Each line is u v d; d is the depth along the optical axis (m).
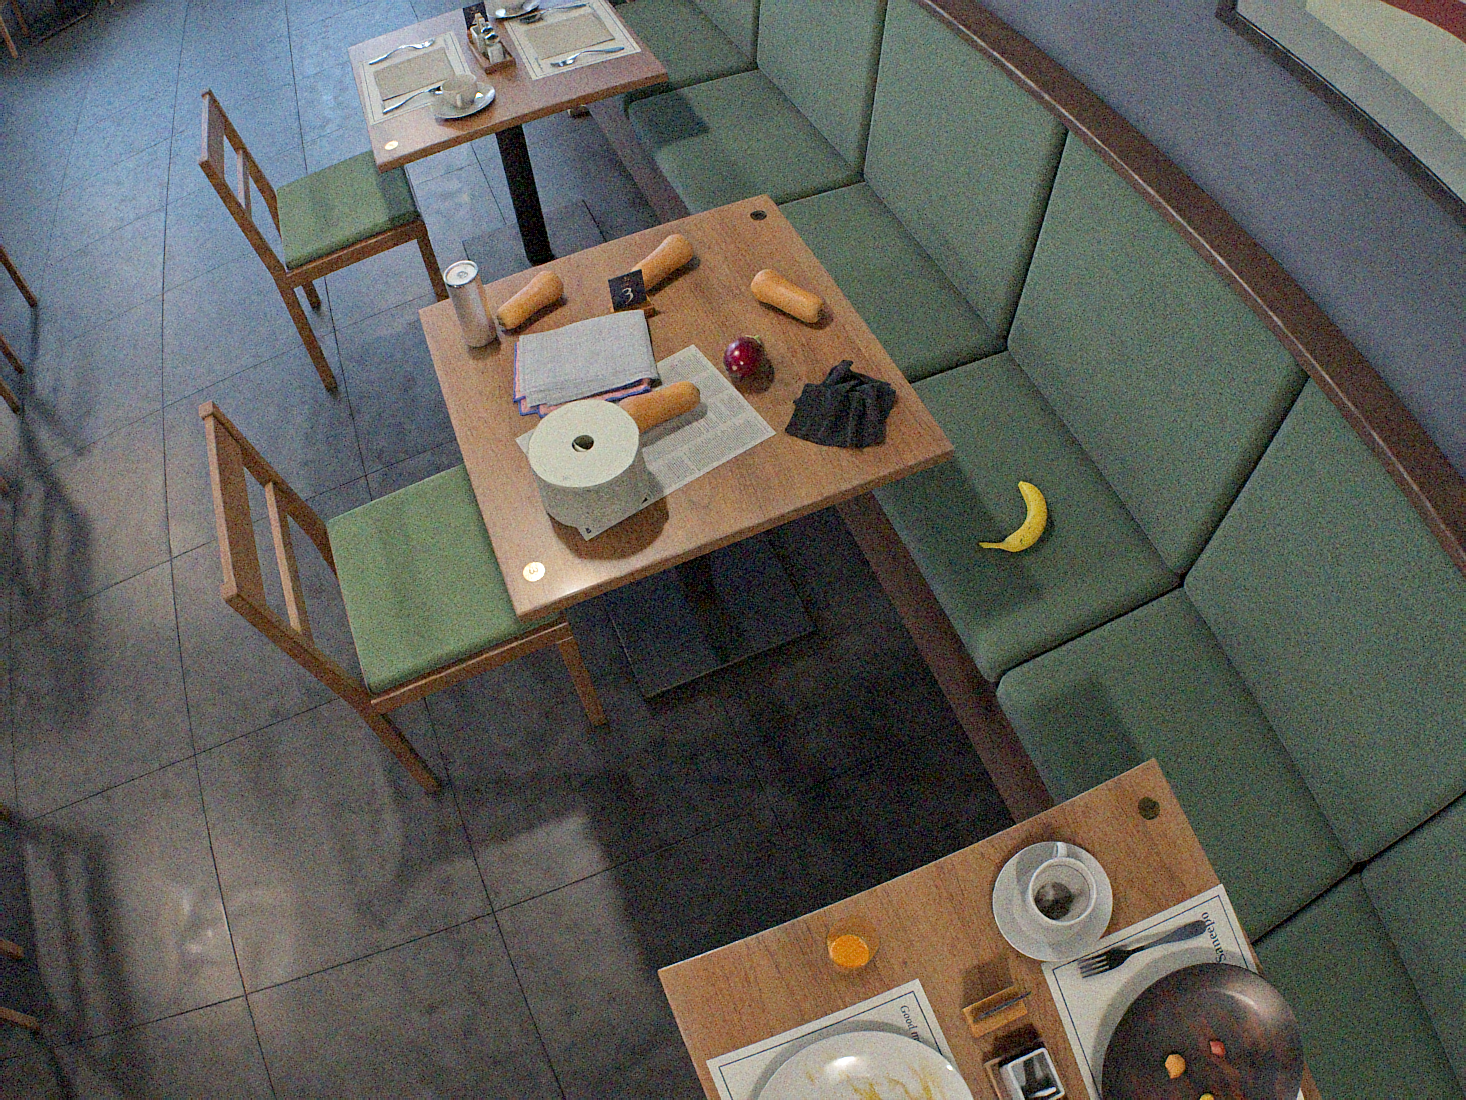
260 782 2.121
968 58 1.758
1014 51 1.654
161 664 2.295
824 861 1.978
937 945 1.172
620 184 3.116
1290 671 1.481
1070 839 1.228
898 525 1.885
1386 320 1.162
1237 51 1.204
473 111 2.129
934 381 2.005
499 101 2.169
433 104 2.164
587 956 1.900
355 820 2.068
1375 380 1.209
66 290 3.167
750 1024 1.136
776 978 1.164
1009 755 1.809
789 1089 1.074
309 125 3.532
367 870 2.008
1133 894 1.181
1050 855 1.208
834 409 1.572
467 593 1.802
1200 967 1.082
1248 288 1.308
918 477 1.885
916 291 2.137
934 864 1.226
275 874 2.005
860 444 1.568
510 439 1.618
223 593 1.361
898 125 2.093
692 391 1.590
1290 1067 1.000
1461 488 1.107
